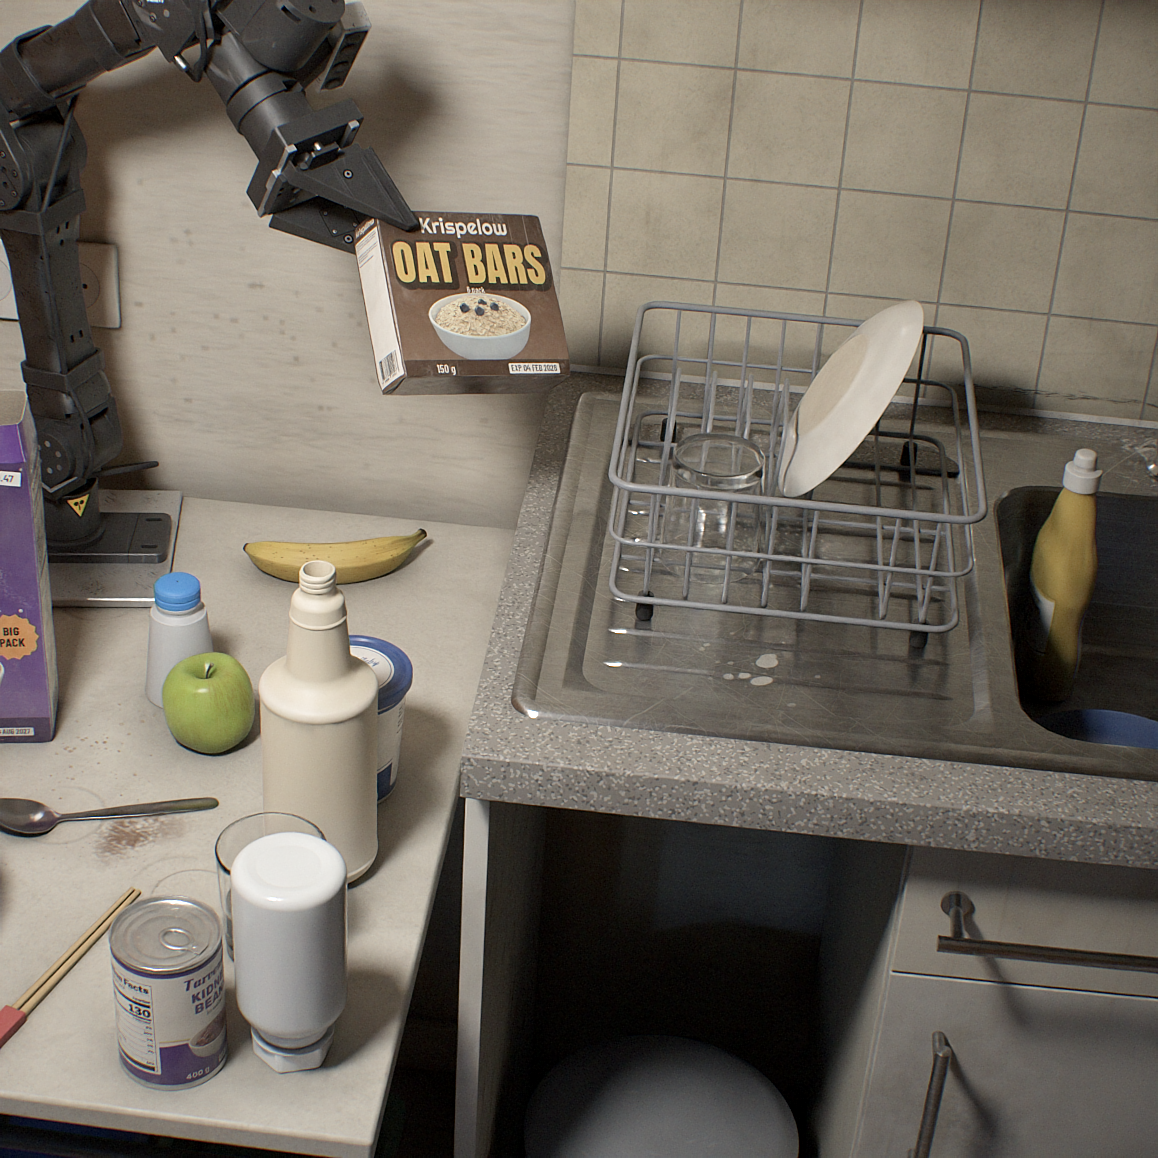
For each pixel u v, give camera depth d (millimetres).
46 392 1916
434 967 2449
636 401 1977
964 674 1644
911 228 1921
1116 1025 1629
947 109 1860
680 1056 2022
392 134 1939
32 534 1683
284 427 2108
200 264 2027
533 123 1920
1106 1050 1643
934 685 1629
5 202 1819
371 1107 1465
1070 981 1611
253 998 1445
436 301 1655
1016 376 1984
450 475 2115
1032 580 1850
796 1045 2452
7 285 2049
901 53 1839
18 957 1569
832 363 1798
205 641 1821
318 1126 1447
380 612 1978
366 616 1972
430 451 2104
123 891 1638
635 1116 1945
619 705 1577
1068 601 1815
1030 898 1574
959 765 1539
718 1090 1980
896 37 1833
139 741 1797
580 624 1668
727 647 1659
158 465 2046
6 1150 2148
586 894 2369
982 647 1665
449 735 1826
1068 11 1804
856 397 1710
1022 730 1575
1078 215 1897
